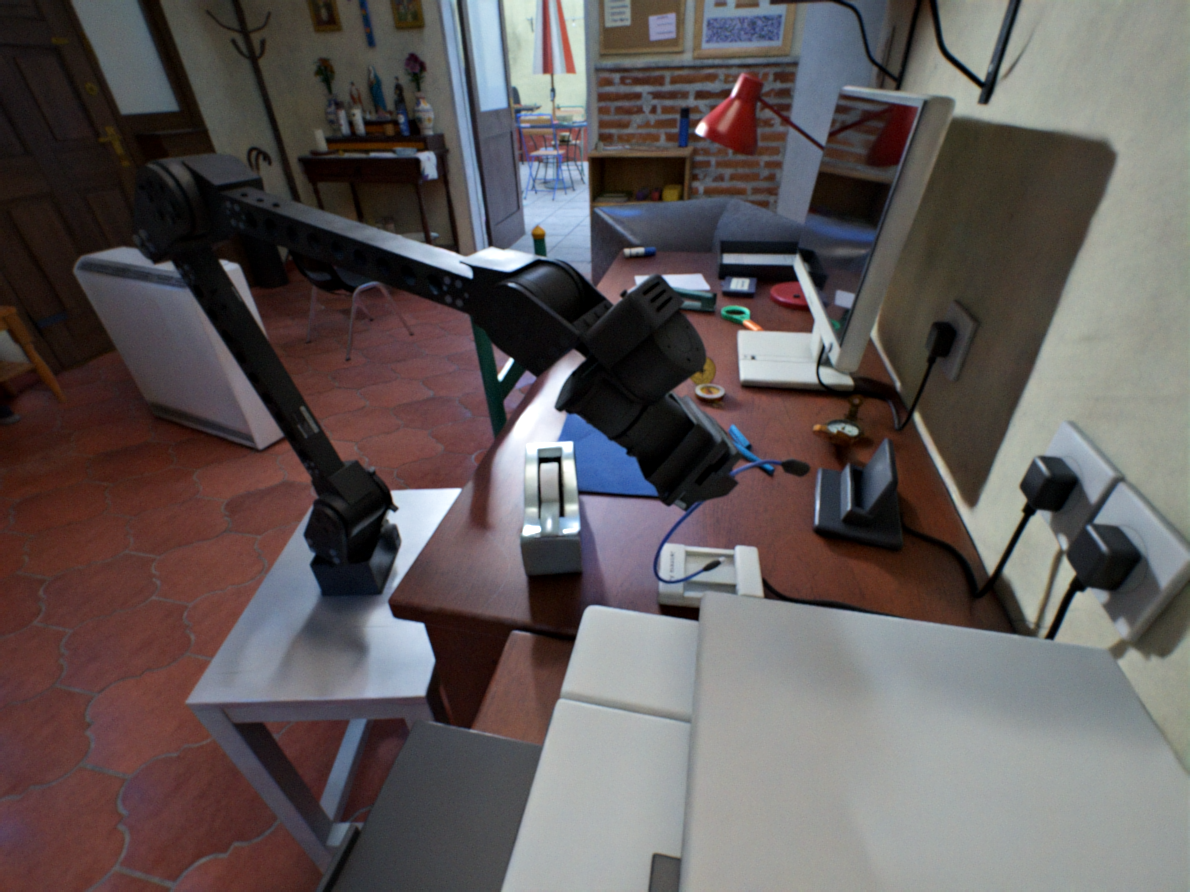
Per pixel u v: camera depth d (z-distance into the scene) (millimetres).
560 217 5696
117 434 2323
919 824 256
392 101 3698
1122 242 447
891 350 998
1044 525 510
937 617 544
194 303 1823
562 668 508
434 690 711
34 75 2626
